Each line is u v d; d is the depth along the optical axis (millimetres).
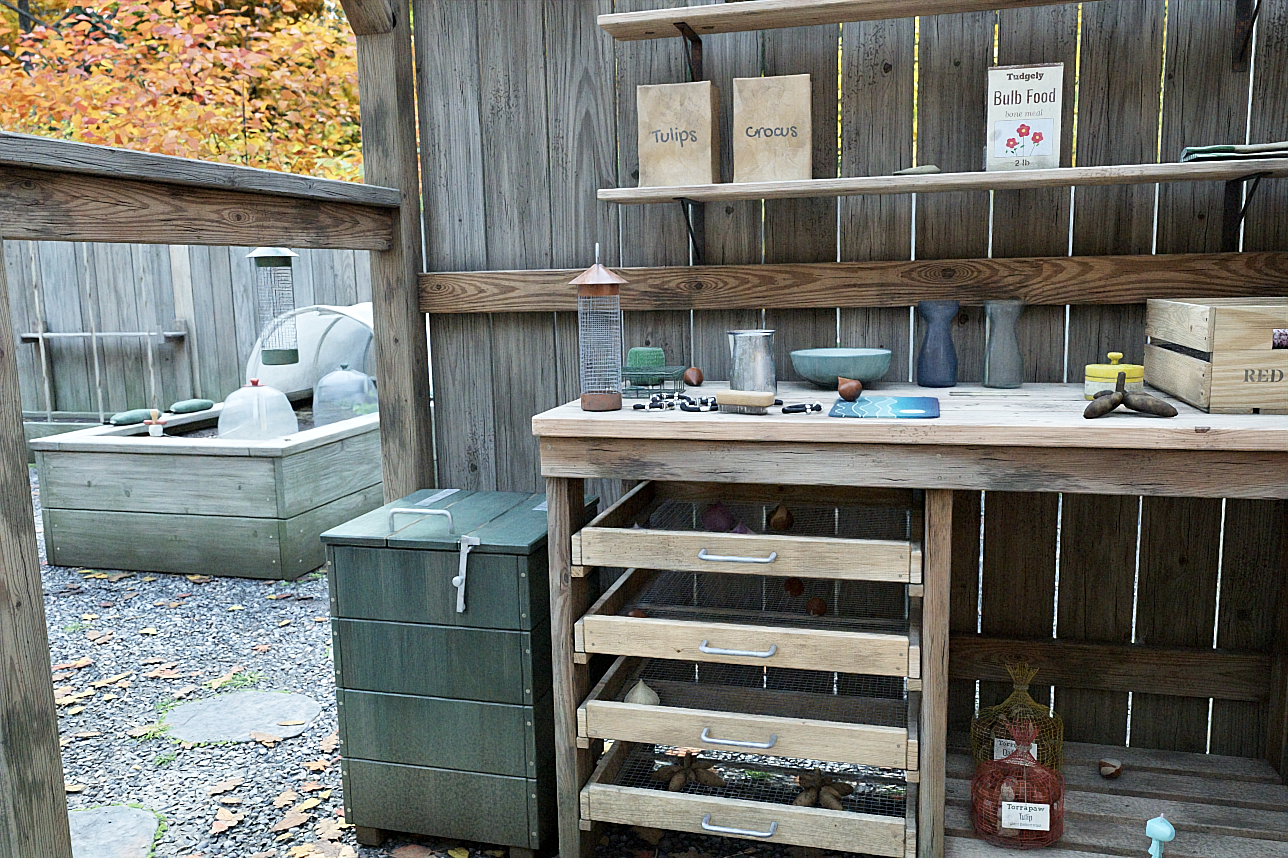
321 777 2300
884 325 2069
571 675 1740
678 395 1805
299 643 3154
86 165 1375
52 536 4056
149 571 3968
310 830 2080
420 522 1983
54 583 3854
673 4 2081
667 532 1658
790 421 1548
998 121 1827
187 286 6584
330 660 2994
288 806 2172
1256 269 1847
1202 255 1867
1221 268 1862
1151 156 1897
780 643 1634
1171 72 1868
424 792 1941
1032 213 1965
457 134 2244
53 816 1342
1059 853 1645
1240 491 1408
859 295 2036
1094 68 1899
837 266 2039
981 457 1491
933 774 1601
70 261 6791
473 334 2306
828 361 1869
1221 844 1659
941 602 1558
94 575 3912
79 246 6755
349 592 1917
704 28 1982
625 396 1864
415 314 2276
